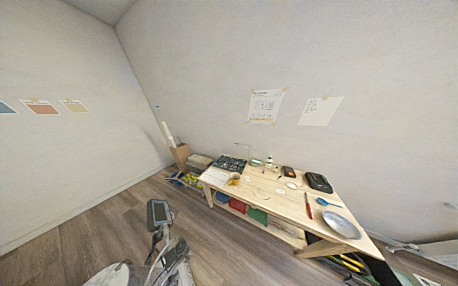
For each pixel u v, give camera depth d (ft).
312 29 1.303
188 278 1.691
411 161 1.523
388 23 1.061
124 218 3.007
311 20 1.270
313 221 1.347
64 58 2.319
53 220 2.762
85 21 2.430
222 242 2.446
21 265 2.103
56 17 2.131
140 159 4.367
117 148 3.581
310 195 1.755
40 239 2.528
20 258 2.203
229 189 1.899
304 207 1.540
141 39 2.608
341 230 1.212
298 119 1.922
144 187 4.214
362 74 1.309
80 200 3.112
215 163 2.810
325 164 2.135
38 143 2.305
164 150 5.321
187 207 3.333
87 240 2.502
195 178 3.773
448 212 1.636
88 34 2.510
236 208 2.690
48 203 2.624
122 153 3.747
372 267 1.995
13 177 2.161
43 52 2.106
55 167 2.579
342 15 1.156
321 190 1.804
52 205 2.686
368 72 1.279
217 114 2.763
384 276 1.815
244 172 2.415
